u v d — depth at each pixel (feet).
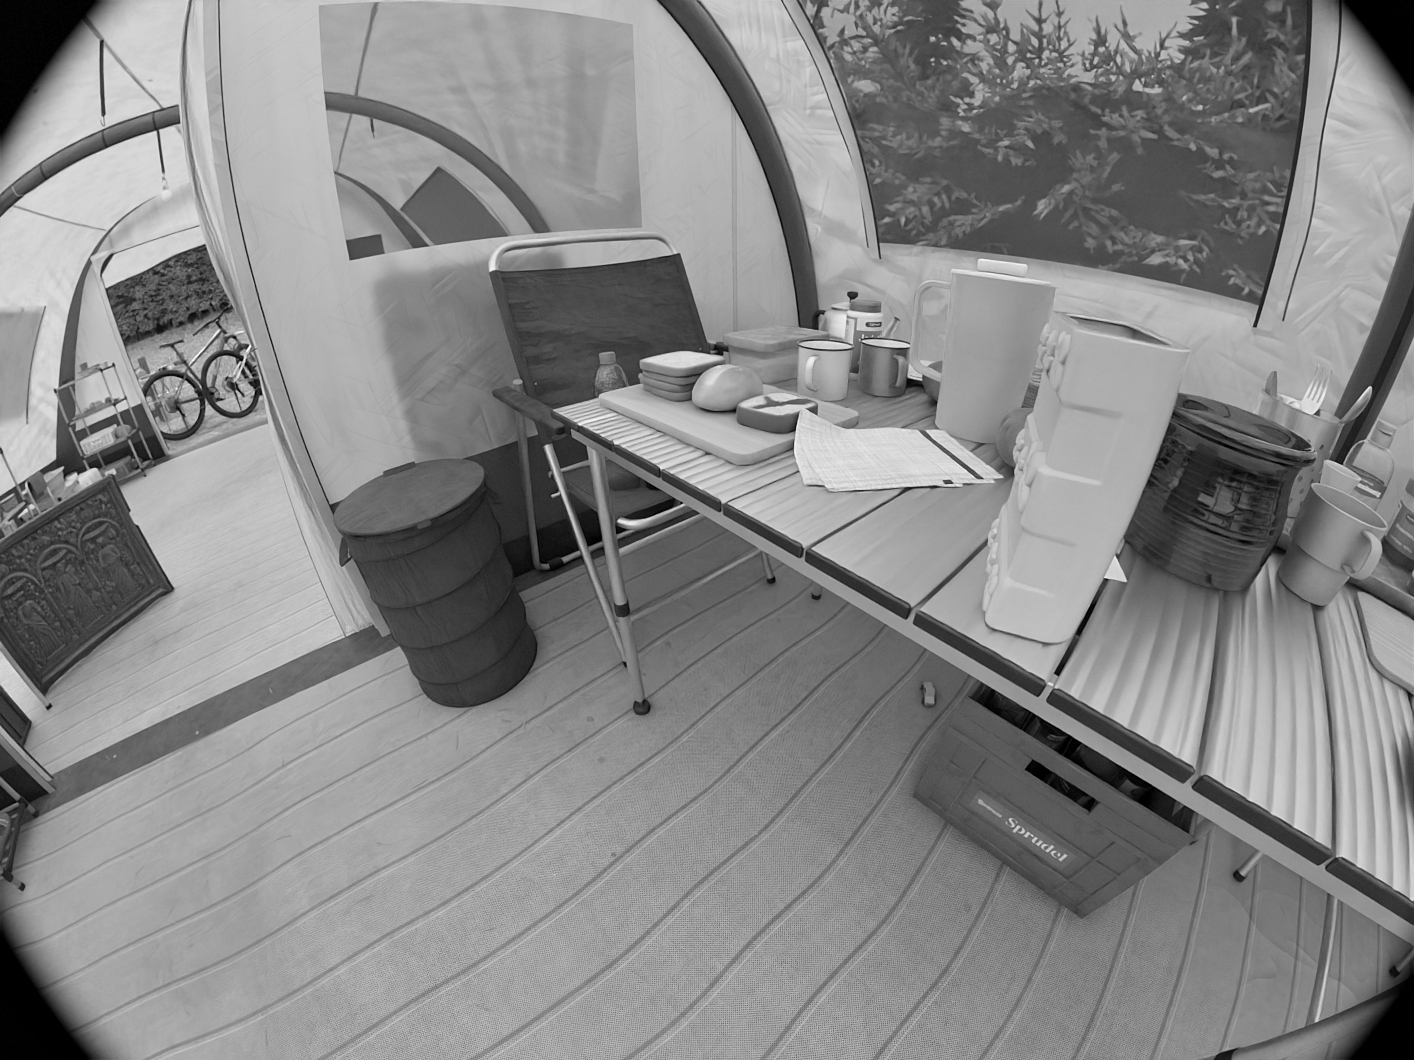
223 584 4.771
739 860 2.557
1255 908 1.682
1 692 2.097
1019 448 1.017
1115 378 0.628
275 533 5.835
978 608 1.019
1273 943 1.454
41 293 4.931
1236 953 1.515
